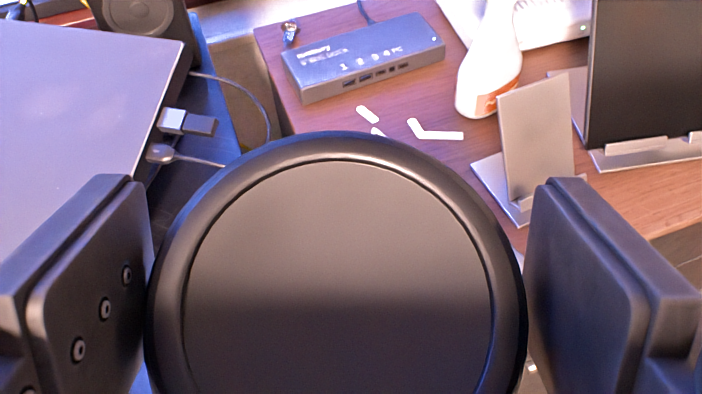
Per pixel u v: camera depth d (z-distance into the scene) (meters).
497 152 0.583
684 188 0.542
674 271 0.070
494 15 0.535
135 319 0.096
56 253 0.073
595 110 0.529
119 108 0.478
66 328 0.072
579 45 0.679
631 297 0.068
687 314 0.065
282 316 0.089
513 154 0.501
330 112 0.634
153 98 0.477
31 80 0.502
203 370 0.086
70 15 0.849
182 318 0.088
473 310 0.090
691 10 0.497
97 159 0.463
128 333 0.093
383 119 0.622
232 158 0.545
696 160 0.562
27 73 0.506
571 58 0.666
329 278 0.091
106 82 0.490
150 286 0.090
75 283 0.074
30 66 0.508
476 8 0.679
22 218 0.453
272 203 0.095
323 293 0.090
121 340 0.090
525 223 0.523
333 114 0.632
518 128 0.493
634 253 0.074
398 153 0.096
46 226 0.079
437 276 0.092
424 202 0.096
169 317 0.087
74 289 0.074
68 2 0.839
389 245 0.093
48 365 0.068
